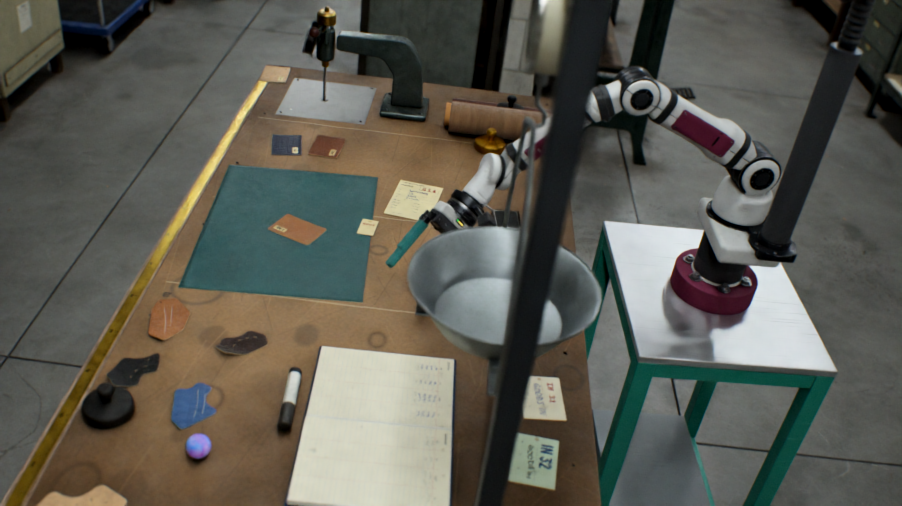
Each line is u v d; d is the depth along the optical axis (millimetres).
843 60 1334
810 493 2432
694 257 1746
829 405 2752
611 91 1448
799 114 4698
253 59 4526
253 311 1525
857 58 1332
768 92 4912
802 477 2481
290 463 1252
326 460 1246
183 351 1421
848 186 4046
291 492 1192
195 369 1390
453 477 1263
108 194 3327
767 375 1585
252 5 5192
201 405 1324
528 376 859
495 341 1165
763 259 1542
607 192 3746
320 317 1531
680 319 1659
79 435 1249
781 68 5264
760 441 2587
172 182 3446
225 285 1575
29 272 2883
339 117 2181
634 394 1612
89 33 4285
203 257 1638
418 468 1252
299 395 1368
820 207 3844
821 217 3769
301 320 1519
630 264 1797
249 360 1421
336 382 1389
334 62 4598
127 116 3868
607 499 1789
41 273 2885
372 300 1586
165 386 1351
